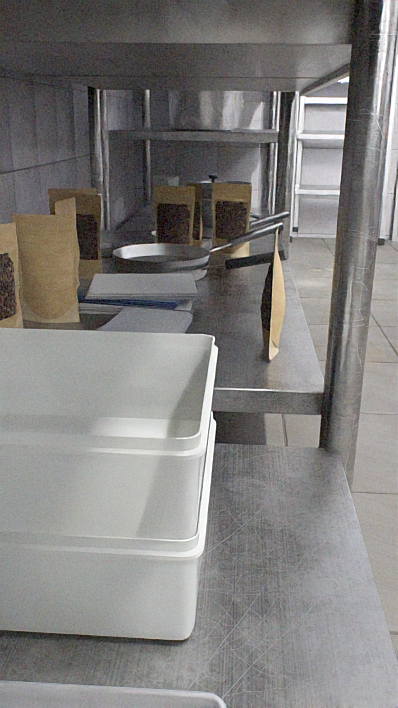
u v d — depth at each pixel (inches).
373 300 83.61
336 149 122.90
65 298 44.73
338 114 120.86
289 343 41.83
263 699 17.01
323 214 127.01
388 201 125.41
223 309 49.16
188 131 83.65
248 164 124.83
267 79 55.01
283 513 25.09
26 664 17.99
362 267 26.71
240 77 52.57
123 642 18.79
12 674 17.66
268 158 121.12
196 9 29.18
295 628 19.40
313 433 47.67
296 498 26.10
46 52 35.07
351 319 27.46
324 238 127.72
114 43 30.09
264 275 60.19
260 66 42.08
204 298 52.12
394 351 65.22
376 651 18.60
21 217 43.56
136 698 13.55
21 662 18.05
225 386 34.91
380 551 34.64
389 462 43.74
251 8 29.02
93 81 61.55
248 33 29.36
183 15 29.29
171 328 41.56
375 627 19.49
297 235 128.73
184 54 35.09
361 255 26.53
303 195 122.51
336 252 31.25
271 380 35.81
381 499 39.43
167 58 37.51
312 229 128.09
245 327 44.94
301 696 17.11
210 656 18.35
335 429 29.26
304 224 127.88
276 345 39.52
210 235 78.14
